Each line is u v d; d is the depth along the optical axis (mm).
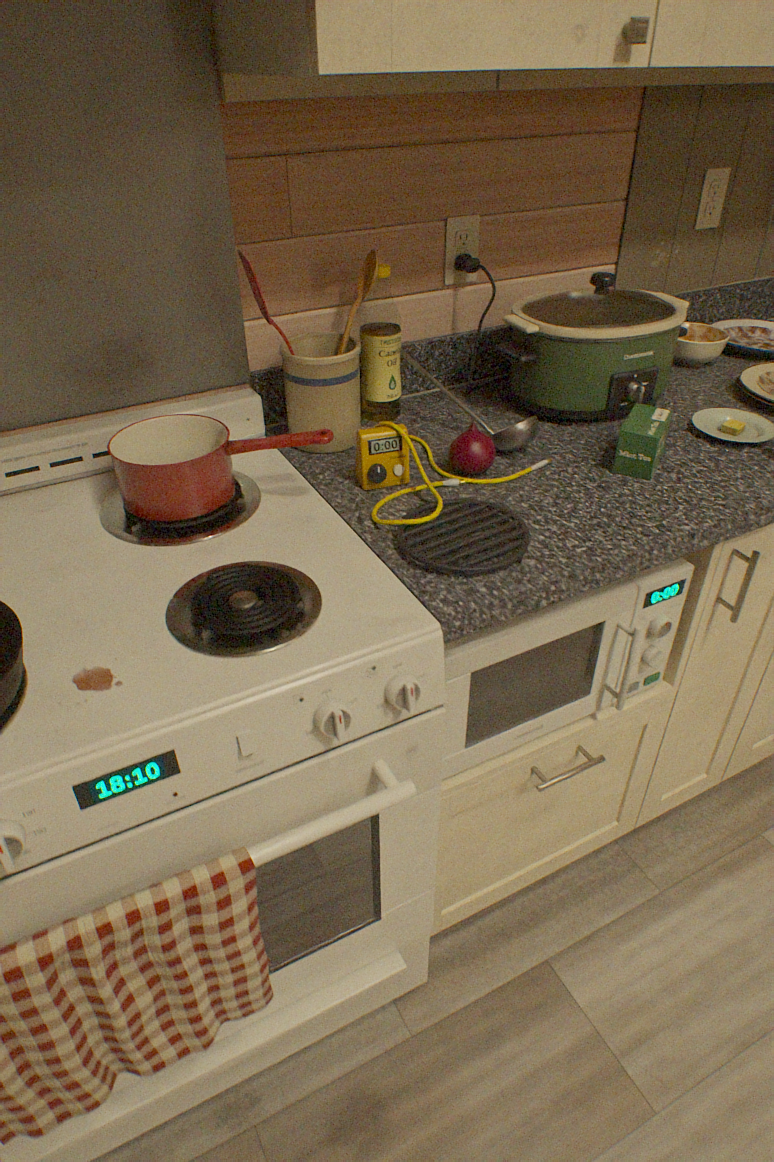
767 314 1791
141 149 1029
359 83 1104
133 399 1208
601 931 1505
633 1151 1198
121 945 773
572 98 1290
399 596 917
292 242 1199
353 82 1099
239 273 1186
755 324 1702
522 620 1059
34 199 1001
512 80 1208
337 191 1189
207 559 988
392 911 1136
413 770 963
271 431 1314
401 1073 1299
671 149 1431
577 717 1237
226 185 1104
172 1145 1214
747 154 1524
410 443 1093
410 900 1145
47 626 878
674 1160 1186
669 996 1398
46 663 825
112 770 744
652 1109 1246
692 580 1208
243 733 798
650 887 1582
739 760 1659
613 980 1424
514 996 1404
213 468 1024
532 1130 1225
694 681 1351
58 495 1134
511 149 1288
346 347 1232
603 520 1058
